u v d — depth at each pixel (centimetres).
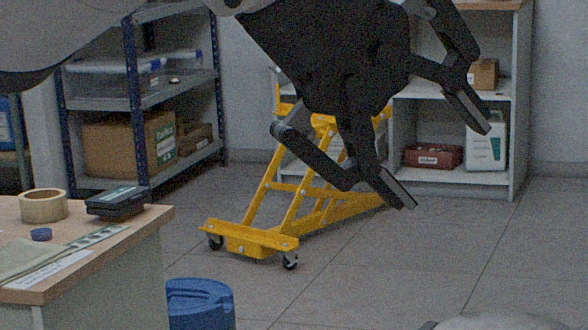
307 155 66.1
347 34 61.5
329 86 65.1
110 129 485.0
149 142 488.9
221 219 478.3
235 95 560.9
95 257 198.5
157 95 486.8
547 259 417.6
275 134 66.1
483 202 491.8
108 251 202.8
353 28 61.6
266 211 487.9
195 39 555.4
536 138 526.1
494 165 500.7
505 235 446.5
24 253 198.2
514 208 481.8
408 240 443.8
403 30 65.6
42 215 218.1
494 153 498.5
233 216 482.0
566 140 522.4
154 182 489.7
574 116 517.1
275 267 417.6
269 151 566.8
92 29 53.3
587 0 495.6
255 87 556.2
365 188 511.8
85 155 493.1
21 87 57.0
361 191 512.9
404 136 516.1
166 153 507.5
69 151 486.0
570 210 476.6
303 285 398.4
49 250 199.2
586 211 474.6
